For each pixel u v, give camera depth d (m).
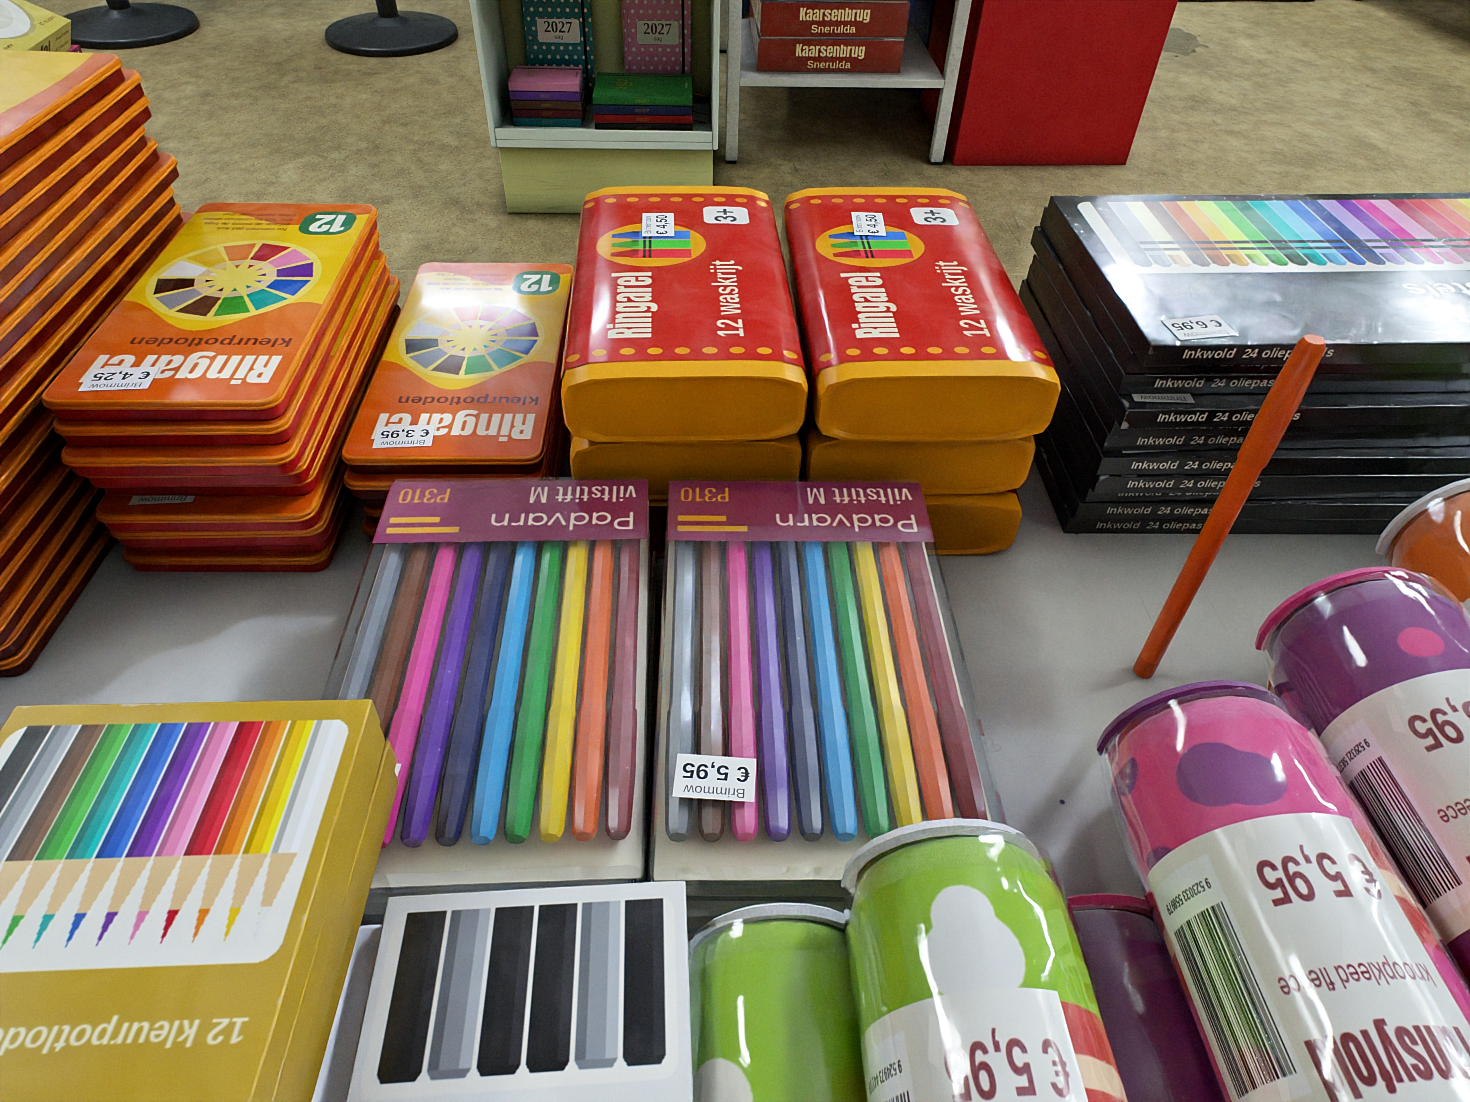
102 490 0.451
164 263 0.466
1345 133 2.595
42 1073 0.198
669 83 2.079
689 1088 0.239
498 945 0.264
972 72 2.247
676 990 0.256
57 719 0.260
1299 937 0.224
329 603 0.435
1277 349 0.398
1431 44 3.169
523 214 2.146
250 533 0.424
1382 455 0.446
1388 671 0.286
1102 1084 0.212
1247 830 0.245
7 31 1.541
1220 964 0.234
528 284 0.545
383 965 0.259
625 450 0.419
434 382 0.472
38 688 0.397
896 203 0.512
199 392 0.390
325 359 0.443
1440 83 2.894
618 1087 0.239
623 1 2.056
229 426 0.392
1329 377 0.421
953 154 2.390
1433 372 0.419
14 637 0.393
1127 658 0.422
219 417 0.392
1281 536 0.482
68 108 0.427
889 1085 0.220
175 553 0.441
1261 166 2.426
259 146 2.378
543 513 0.399
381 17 2.966
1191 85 2.858
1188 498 0.467
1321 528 0.481
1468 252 0.459
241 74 2.740
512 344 0.499
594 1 2.071
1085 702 0.404
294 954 0.216
